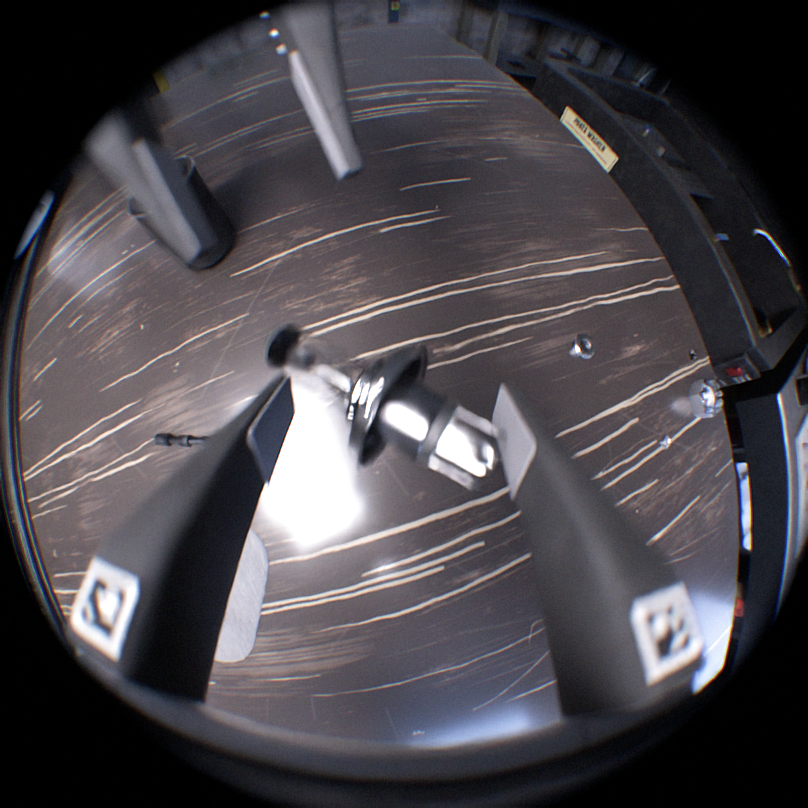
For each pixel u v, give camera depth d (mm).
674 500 282
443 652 249
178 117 336
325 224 302
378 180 314
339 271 294
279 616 245
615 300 311
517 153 338
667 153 516
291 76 357
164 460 258
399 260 299
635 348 304
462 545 266
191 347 276
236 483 66
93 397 259
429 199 313
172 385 269
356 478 269
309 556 257
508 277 304
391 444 93
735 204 440
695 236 345
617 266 319
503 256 307
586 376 294
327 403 276
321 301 289
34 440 239
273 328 283
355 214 305
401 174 318
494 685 244
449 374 286
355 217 305
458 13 982
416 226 307
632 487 281
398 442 91
